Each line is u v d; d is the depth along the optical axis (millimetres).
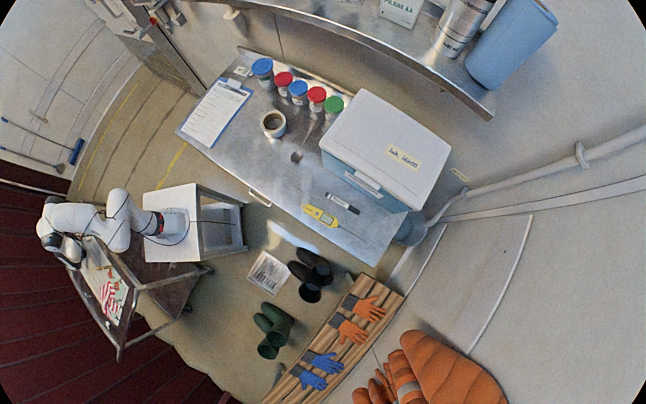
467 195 833
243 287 1598
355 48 563
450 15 220
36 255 763
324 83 782
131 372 890
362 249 749
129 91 1897
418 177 558
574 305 252
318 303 1580
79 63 1064
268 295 1590
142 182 1723
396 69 554
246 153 798
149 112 1831
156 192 964
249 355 1517
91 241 794
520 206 656
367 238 754
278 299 1585
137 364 1012
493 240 765
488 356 440
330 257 1626
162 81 1886
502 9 155
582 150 260
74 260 582
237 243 1496
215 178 1715
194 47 1055
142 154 1763
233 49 905
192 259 919
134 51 1361
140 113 1835
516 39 166
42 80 654
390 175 559
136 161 1755
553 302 330
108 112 1870
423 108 637
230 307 1575
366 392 686
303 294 1288
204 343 1526
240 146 803
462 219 1115
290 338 1541
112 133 1818
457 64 297
